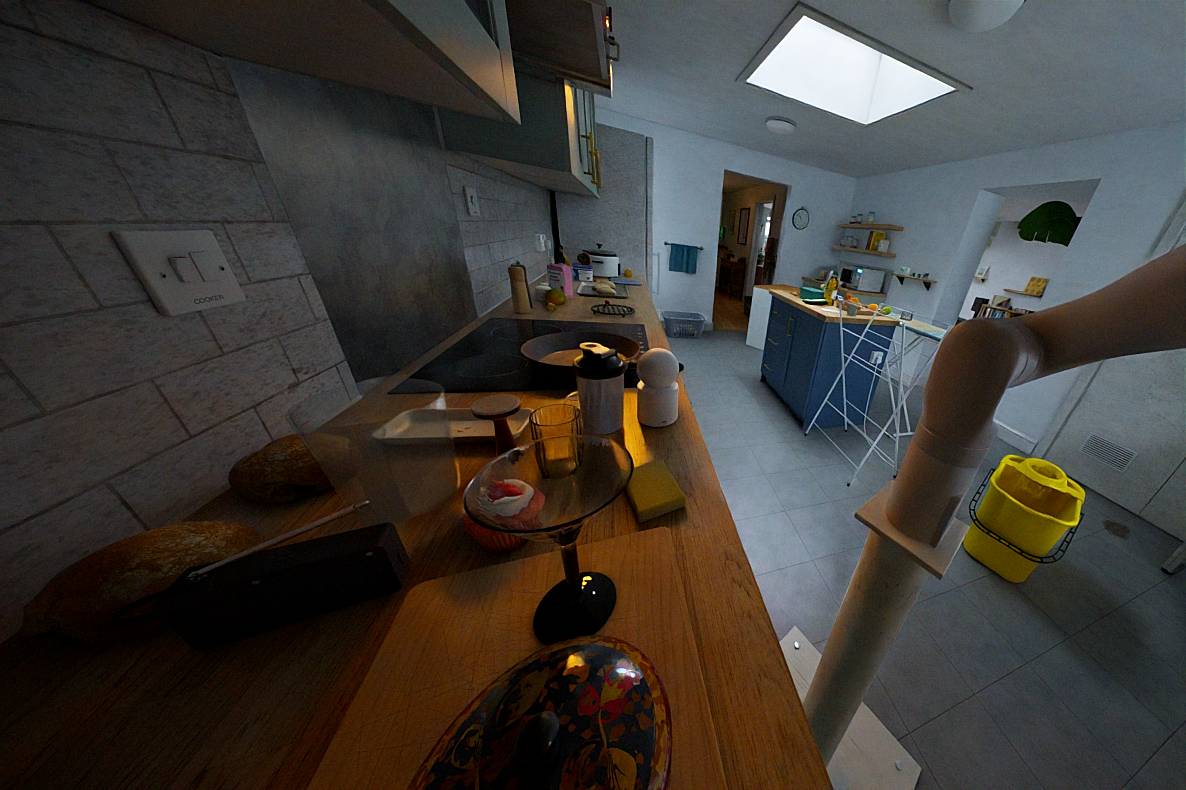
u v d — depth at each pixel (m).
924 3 1.360
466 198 1.034
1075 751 0.993
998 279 6.756
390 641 0.273
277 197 0.473
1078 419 2.388
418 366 0.746
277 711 0.243
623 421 0.662
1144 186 2.055
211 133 0.399
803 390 2.465
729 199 8.098
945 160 3.236
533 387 0.724
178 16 0.307
